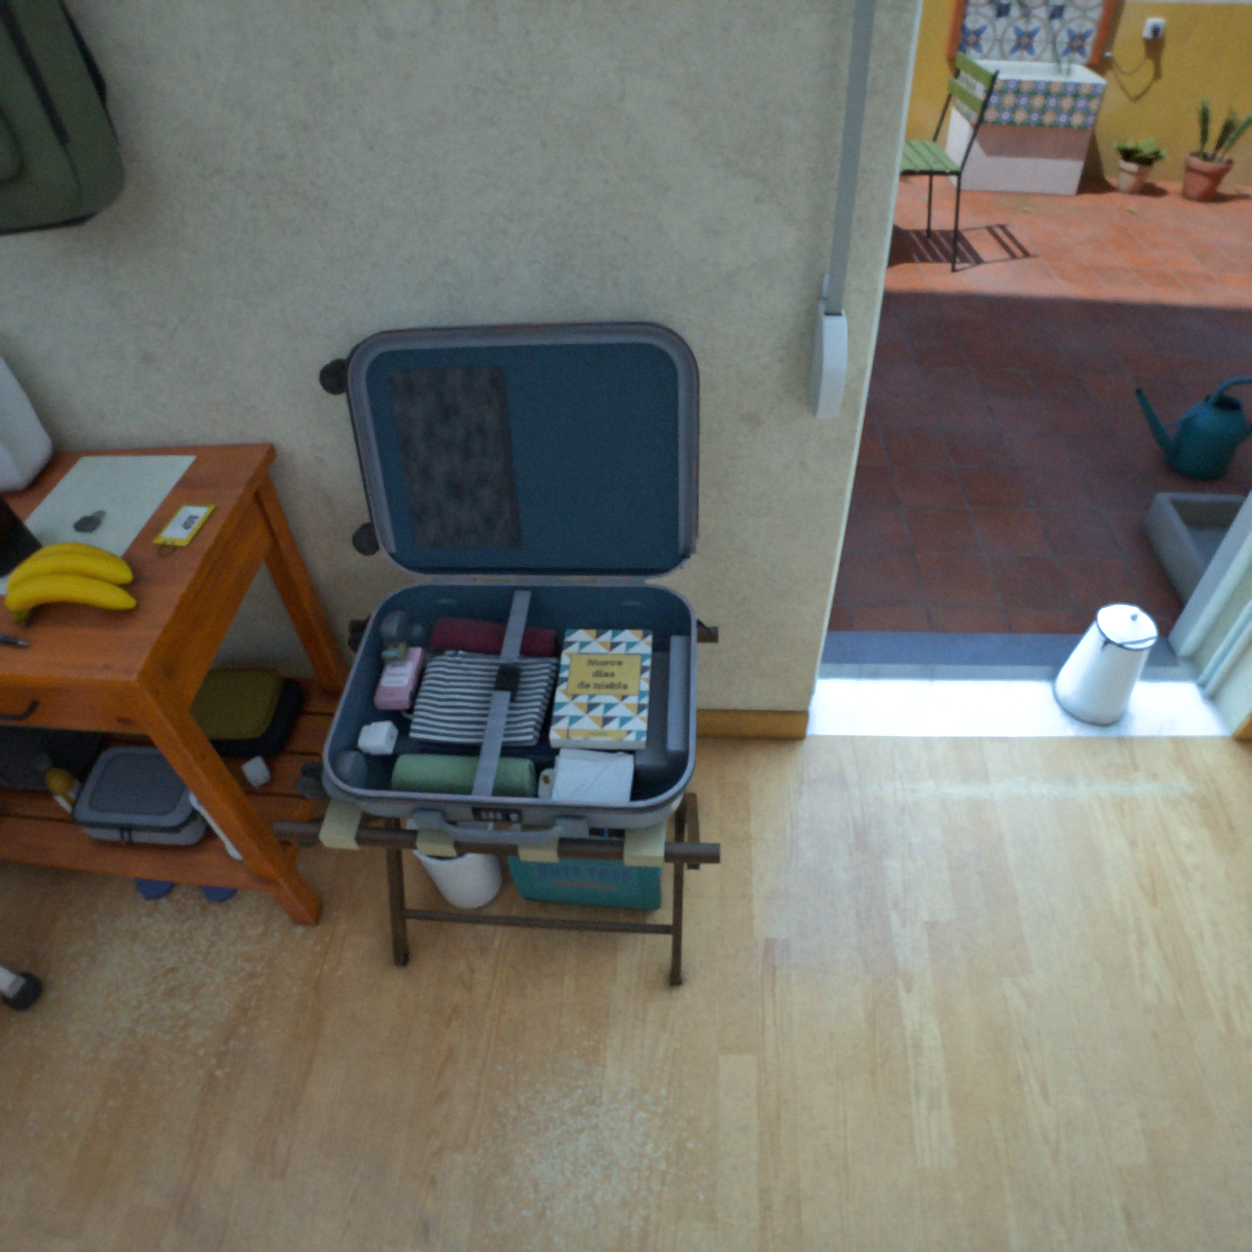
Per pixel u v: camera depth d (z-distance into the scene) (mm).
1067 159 4007
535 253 1107
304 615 1549
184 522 1195
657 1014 1424
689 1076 1346
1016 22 3845
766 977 1460
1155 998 1369
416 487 1236
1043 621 2023
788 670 1682
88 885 1629
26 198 905
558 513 1242
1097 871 1552
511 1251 1167
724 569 1499
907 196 4128
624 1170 1246
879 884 1573
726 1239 1167
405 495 1245
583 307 1160
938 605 2080
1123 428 2597
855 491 2412
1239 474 2409
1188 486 2375
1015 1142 1230
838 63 906
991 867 1579
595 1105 1320
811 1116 1287
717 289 1127
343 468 1393
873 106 937
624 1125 1295
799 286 1114
